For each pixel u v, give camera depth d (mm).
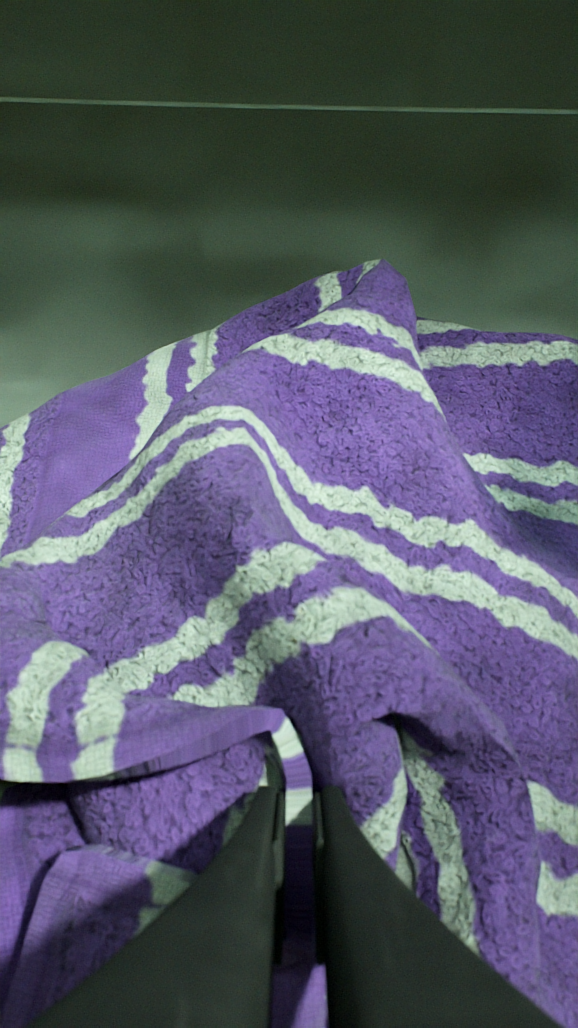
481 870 125
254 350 192
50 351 250
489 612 162
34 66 325
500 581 166
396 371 185
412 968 75
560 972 136
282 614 132
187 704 133
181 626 151
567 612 171
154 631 153
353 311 194
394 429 179
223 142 295
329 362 187
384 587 160
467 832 129
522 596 166
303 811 127
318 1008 120
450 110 298
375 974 75
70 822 143
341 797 124
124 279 263
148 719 127
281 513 160
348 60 316
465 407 219
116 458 205
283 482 168
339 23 329
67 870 128
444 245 263
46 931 126
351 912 87
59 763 123
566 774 150
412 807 138
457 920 126
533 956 122
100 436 208
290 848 123
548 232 264
